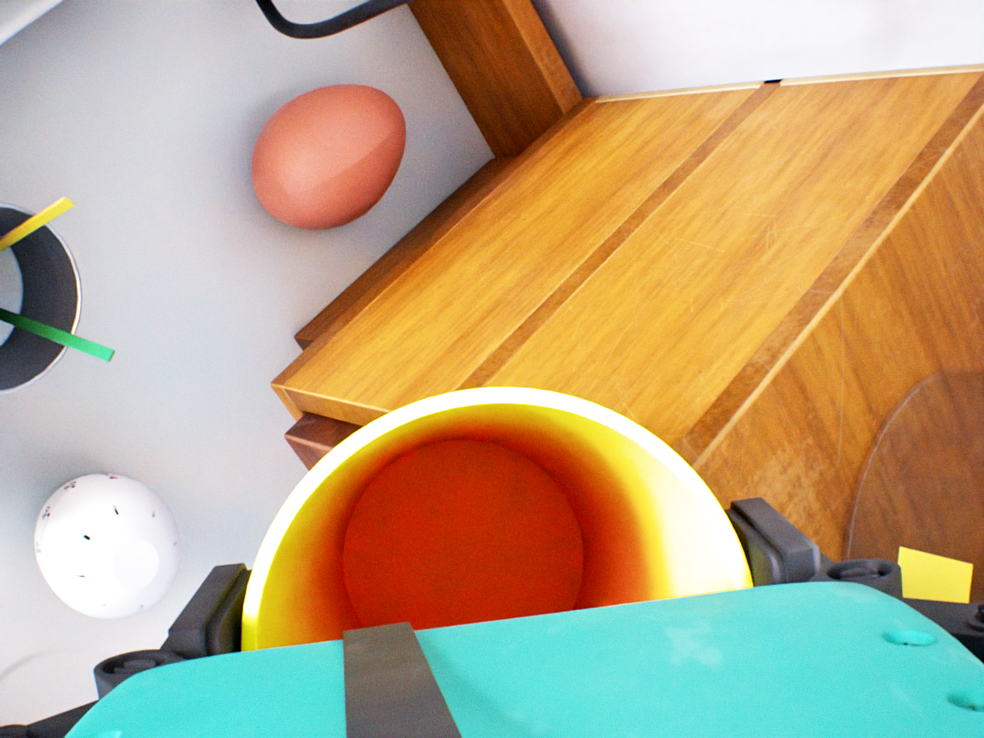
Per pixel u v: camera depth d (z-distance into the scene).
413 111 0.590
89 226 0.498
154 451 0.526
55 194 0.487
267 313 0.554
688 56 0.522
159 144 0.513
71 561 0.444
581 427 0.204
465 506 0.310
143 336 0.518
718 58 0.510
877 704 0.101
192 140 0.522
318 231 0.566
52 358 0.429
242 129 0.537
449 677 0.119
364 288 0.564
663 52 0.531
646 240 0.415
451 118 0.604
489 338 0.415
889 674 0.108
